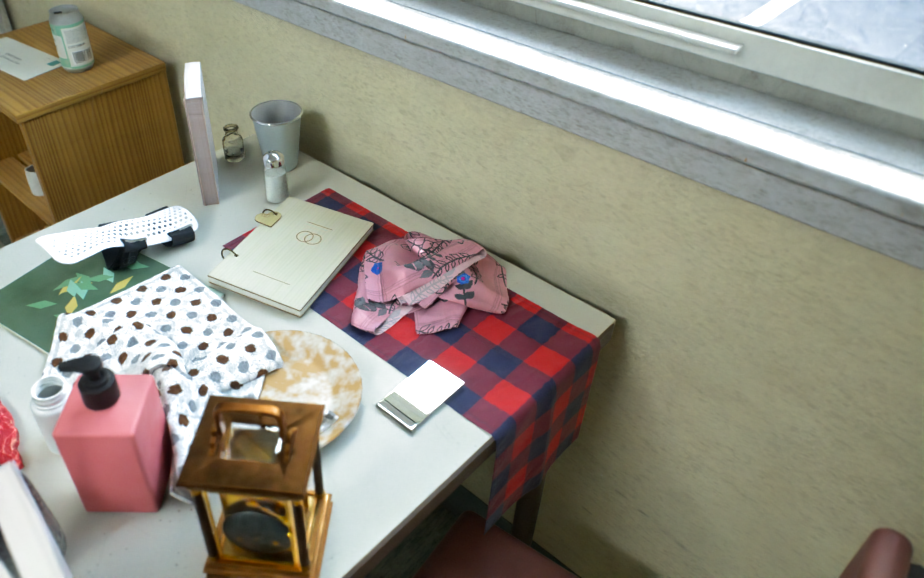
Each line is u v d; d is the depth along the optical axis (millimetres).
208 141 1130
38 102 1416
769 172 757
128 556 722
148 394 721
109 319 949
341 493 773
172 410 777
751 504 993
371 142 1223
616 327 1022
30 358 934
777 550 997
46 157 1460
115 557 721
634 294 973
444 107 1066
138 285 1027
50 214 1538
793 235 784
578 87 826
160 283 1030
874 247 717
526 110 945
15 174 1746
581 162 937
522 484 959
